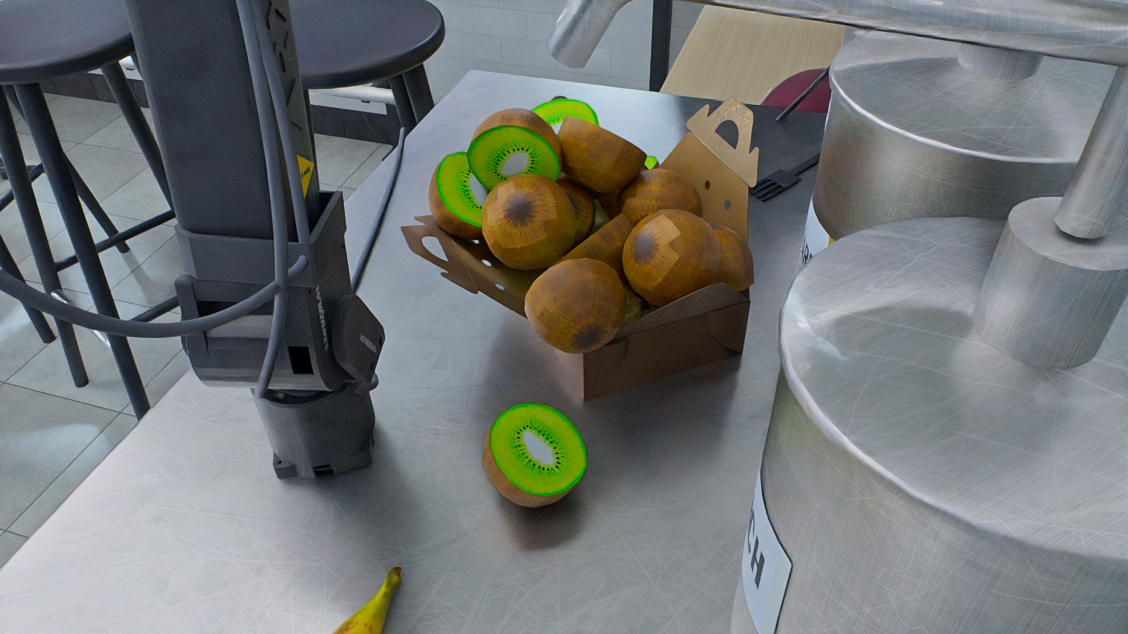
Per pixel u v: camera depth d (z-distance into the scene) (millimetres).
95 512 468
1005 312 248
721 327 526
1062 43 204
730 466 484
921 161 380
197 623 416
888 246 307
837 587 277
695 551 441
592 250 488
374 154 2561
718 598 421
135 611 421
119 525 461
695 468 483
